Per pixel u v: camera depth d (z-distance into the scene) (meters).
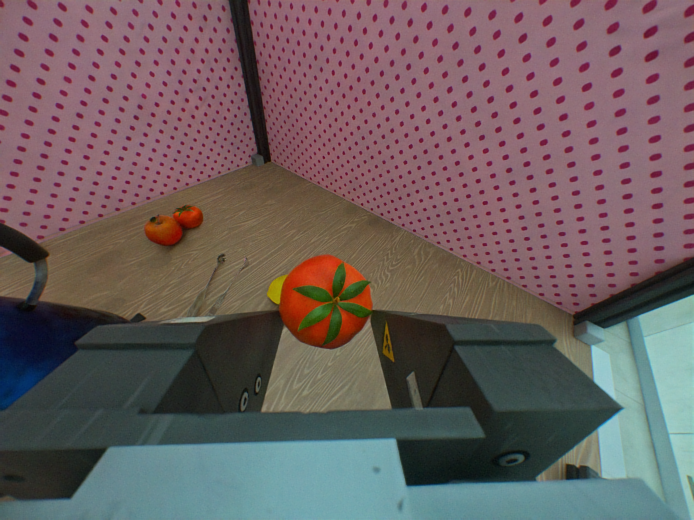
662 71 0.234
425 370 0.063
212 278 0.409
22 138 0.351
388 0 0.332
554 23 0.257
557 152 0.316
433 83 0.356
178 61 0.449
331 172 0.601
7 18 0.295
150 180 0.516
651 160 0.270
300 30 0.435
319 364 0.327
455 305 0.420
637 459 1.020
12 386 0.168
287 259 0.457
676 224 0.287
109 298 0.364
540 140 0.319
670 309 1.280
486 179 0.388
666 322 1.260
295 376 0.313
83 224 0.462
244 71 0.547
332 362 0.330
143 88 0.429
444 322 0.057
